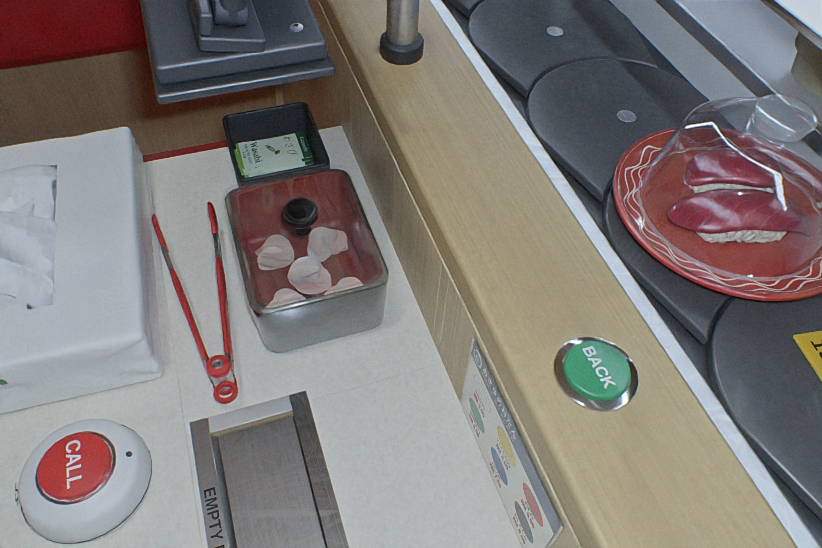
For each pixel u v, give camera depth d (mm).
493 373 374
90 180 508
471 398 424
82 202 494
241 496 415
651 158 451
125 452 400
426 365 475
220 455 435
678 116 504
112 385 449
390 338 489
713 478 310
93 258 460
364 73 502
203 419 442
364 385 463
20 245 443
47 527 375
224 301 475
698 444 321
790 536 296
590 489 305
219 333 486
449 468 428
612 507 300
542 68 537
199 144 1082
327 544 395
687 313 388
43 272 448
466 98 484
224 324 462
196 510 406
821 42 196
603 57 551
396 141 457
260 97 1053
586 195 463
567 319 364
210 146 1082
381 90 486
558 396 334
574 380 333
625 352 350
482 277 380
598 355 343
